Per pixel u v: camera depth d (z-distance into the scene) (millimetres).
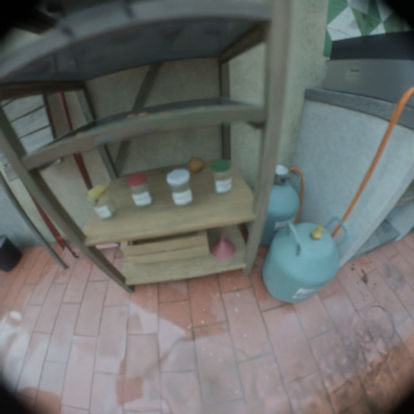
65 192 728
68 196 748
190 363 459
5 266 691
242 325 556
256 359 454
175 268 669
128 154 685
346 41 328
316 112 582
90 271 765
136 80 490
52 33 118
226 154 733
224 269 652
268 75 229
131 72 465
